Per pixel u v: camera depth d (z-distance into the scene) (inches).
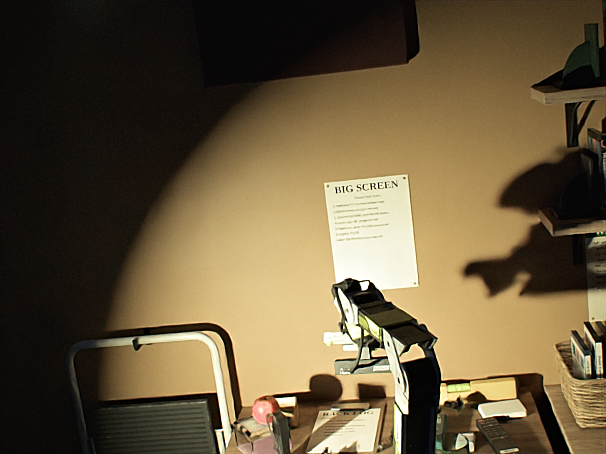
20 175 85.33
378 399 86.64
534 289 83.00
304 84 80.34
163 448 86.36
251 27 77.89
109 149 83.76
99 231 85.96
